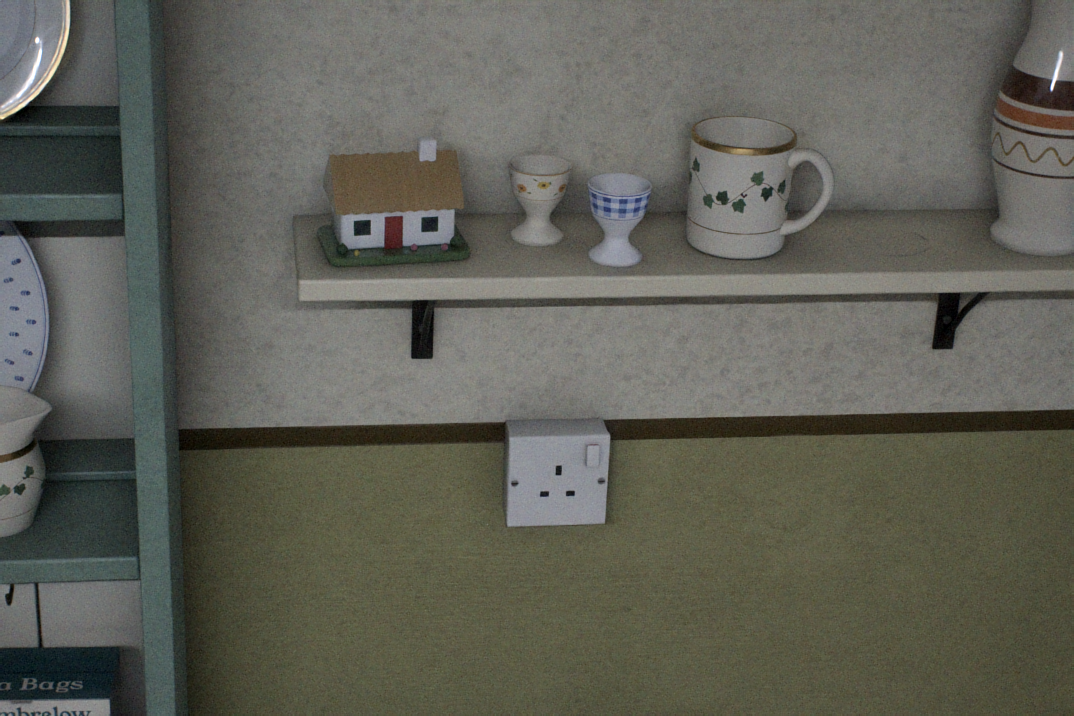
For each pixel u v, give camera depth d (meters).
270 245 1.646
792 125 1.664
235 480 1.730
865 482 1.813
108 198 1.375
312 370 1.697
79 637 1.736
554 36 1.606
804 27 1.630
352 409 1.717
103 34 1.526
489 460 1.754
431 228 1.559
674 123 1.649
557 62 1.615
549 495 1.735
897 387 1.778
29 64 1.488
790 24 1.628
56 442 1.650
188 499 1.731
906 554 1.851
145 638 1.505
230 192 1.623
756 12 1.620
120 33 1.318
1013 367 1.785
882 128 1.675
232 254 1.645
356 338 1.690
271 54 1.582
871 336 1.754
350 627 1.805
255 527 1.751
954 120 1.681
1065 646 1.916
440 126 1.624
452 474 1.755
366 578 1.786
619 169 1.659
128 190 1.362
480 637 1.827
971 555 1.860
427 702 1.848
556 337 1.714
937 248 1.626
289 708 1.831
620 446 1.765
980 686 1.922
